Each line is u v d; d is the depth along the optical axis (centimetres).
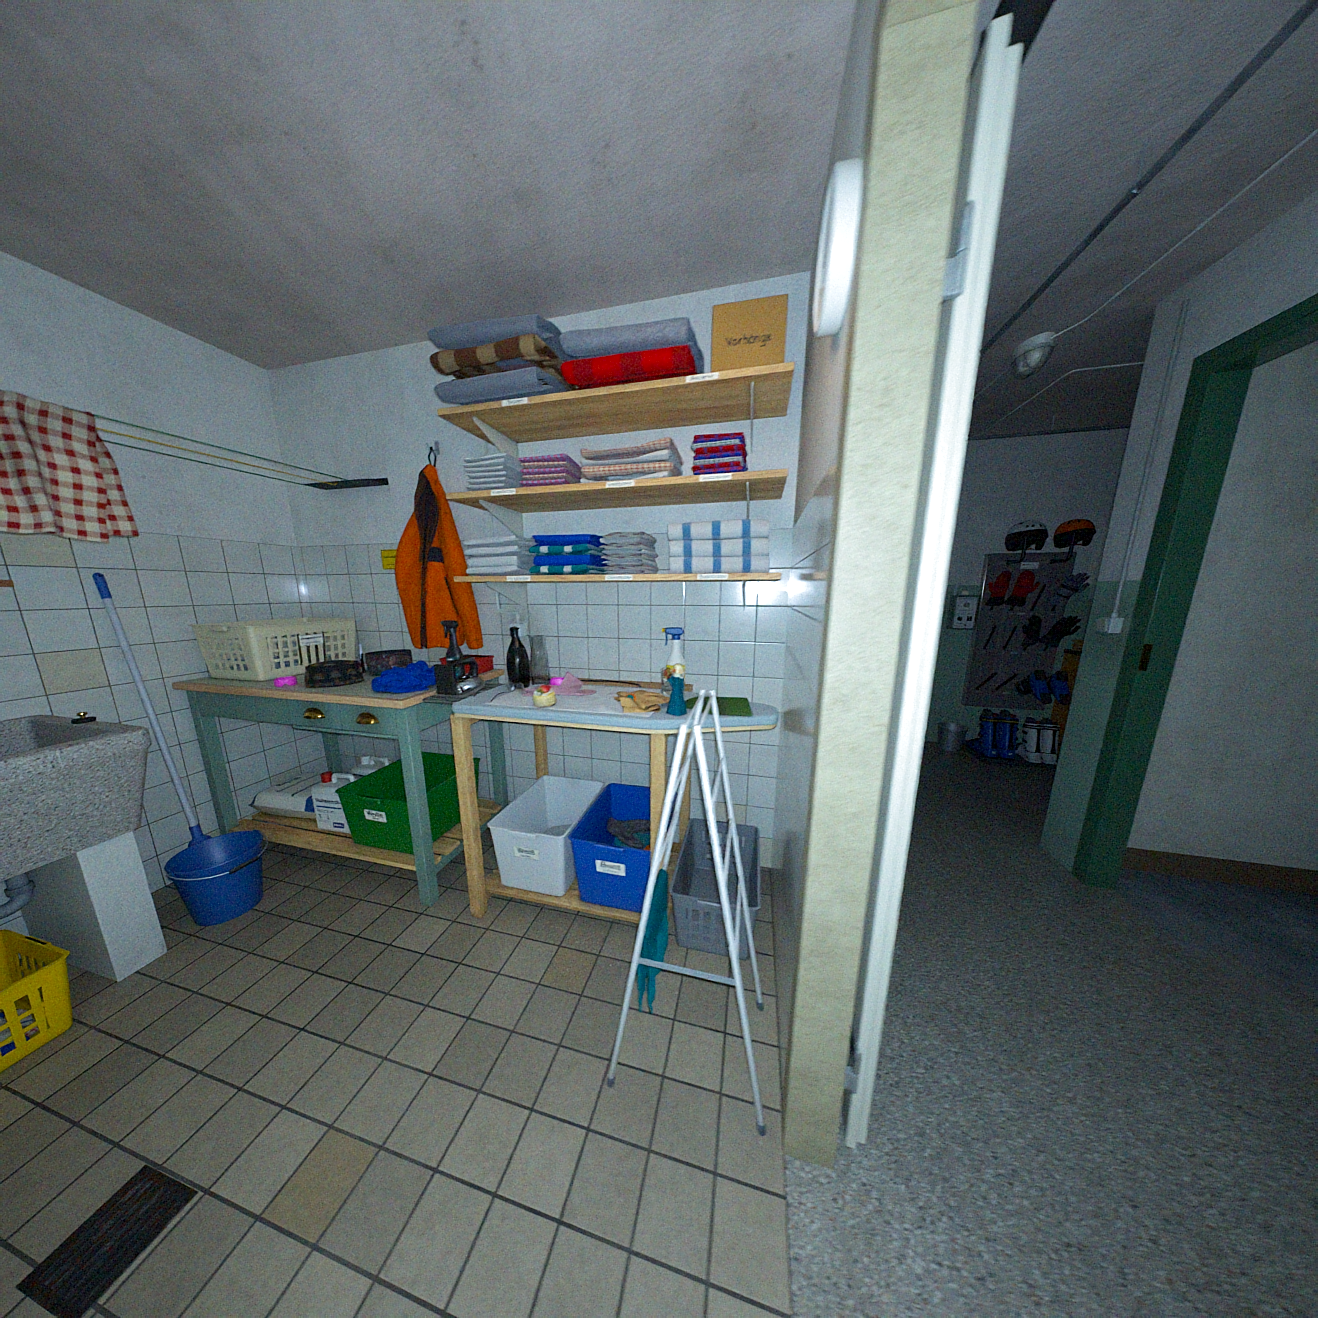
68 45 82.4
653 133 98.4
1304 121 96.1
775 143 100.7
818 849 76.5
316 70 86.4
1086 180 109.9
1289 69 86.5
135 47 82.7
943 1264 77.6
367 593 215.2
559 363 147.3
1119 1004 126.1
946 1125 97.7
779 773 162.7
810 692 89.2
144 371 163.8
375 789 190.6
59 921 135.6
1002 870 186.4
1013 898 169.5
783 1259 78.2
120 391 158.0
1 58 84.4
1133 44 82.5
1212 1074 107.9
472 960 141.5
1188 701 169.7
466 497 153.2
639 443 166.1
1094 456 283.9
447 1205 85.1
